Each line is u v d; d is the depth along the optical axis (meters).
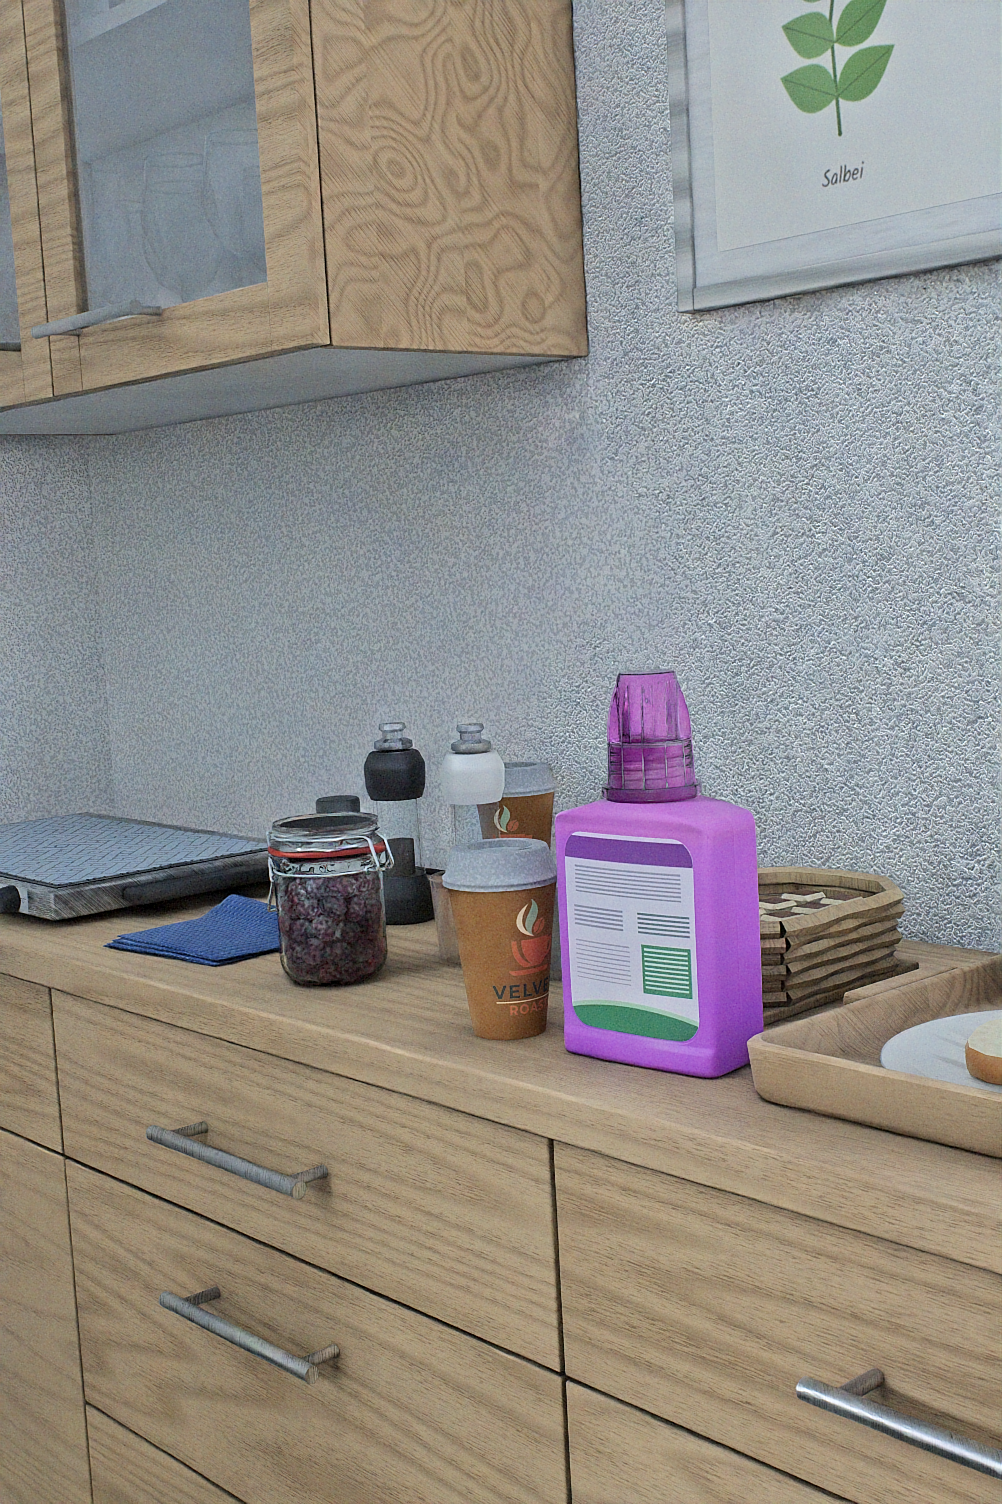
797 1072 0.990
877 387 1.381
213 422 2.062
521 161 1.540
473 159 1.505
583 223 1.592
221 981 1.385
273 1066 1.291
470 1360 1.157
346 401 1.874
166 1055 1.403
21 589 2.230
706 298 1.471
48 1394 1.631
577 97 1.580
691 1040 1.070
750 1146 0.947
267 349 1.453
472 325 1.513
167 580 2.175
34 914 1.641
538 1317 1.101
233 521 2.055
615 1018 1.103
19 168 1.720
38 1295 1.623
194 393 1.749
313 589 1.955
